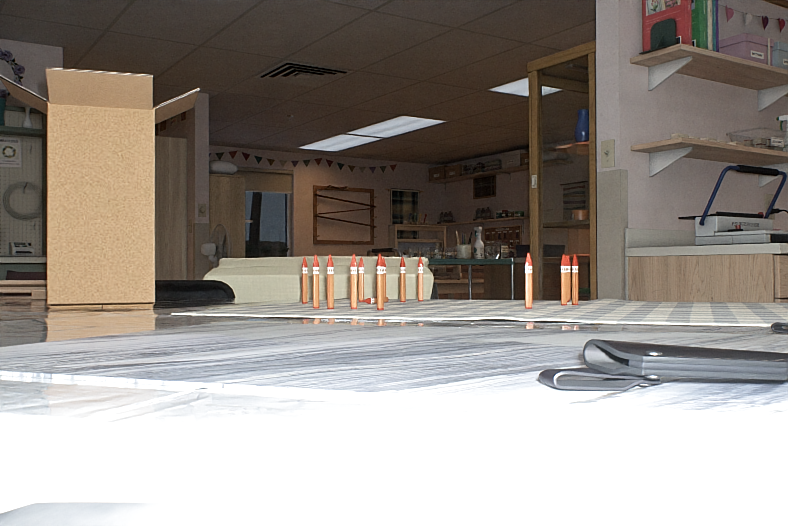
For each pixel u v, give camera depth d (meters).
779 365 0.433
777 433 0.352
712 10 3.117
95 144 1.611
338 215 10.244
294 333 0.877
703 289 2.835
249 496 0.338
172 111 1.789
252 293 2.328
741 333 0.892
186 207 6.683
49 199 1.582
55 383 0.521
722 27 3.529
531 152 3.578
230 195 6.725
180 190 6.656
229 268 2.378
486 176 10.259
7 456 0.390
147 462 0.359
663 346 0.459
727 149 3.138
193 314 1.294
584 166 8.858
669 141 3.008
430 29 4.876
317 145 9.404
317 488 0.326
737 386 0.467
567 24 4.790
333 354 0.656
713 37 3.116
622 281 3.131
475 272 9.540
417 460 0.313
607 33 3.192
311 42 5.141
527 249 5.596
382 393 0.449
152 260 1.644
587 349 0.483
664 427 0.366
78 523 0.090
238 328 0.957
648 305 1.495
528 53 5.429
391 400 0.446
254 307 1.499
